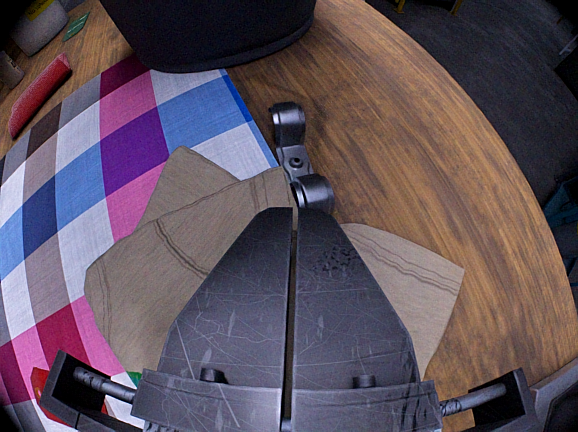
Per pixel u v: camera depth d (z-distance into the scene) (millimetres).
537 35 2288
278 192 135
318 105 197
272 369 52
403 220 172
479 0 2263
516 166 195
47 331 130
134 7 115
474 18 1922
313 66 211
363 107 199
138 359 114
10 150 179
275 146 184
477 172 188
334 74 209
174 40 157
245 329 60
